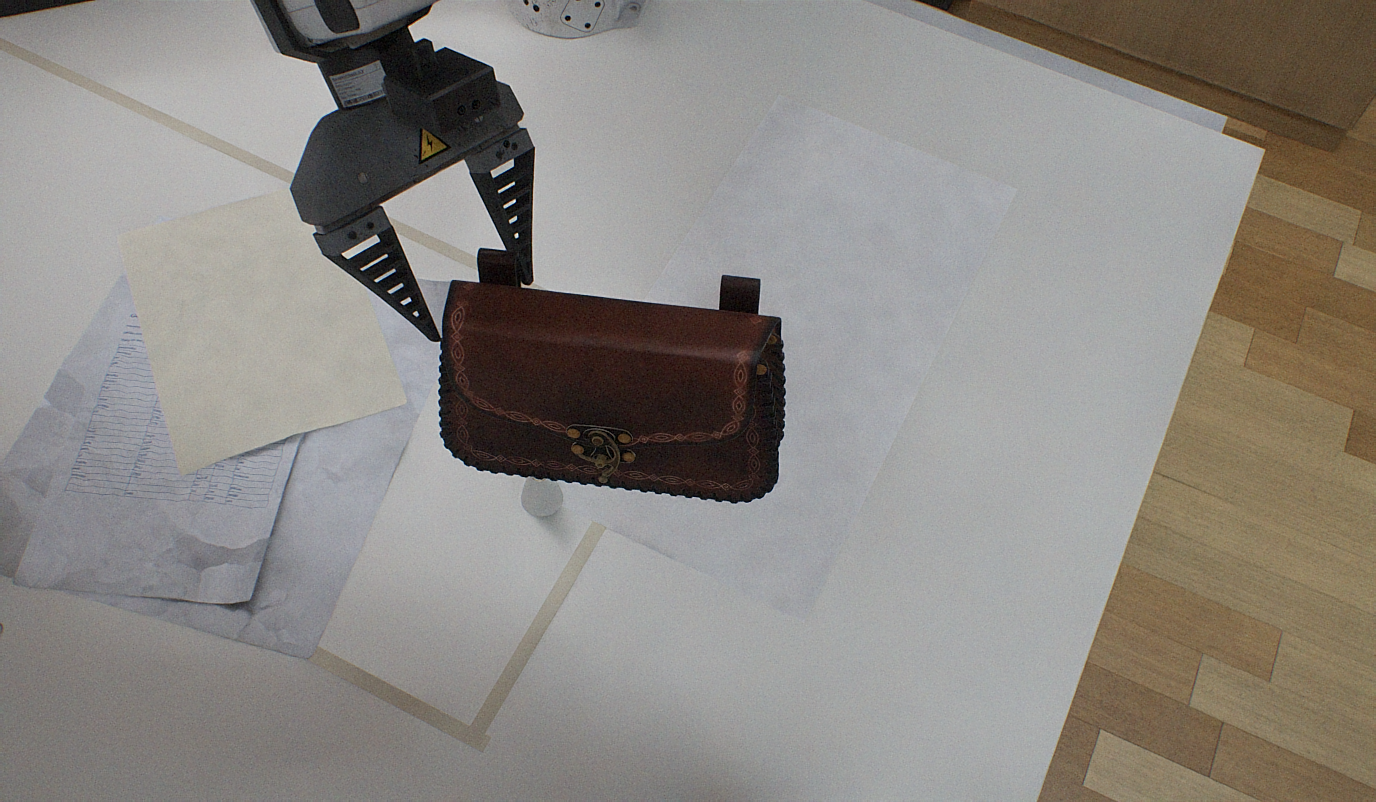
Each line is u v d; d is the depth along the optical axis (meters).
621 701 1.055
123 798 0.995
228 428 1.160
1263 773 1.914
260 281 1.252
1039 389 1.235
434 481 1.151
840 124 1.400
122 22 1.425
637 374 0.745
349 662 1.061
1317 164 2.560
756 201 1.338
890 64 1.453
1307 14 2.359
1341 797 1.901
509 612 1.090
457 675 1.060
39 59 1.390
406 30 0.691
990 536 1.151
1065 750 1.916
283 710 1.037
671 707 1.055
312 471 1.149
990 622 1.108
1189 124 1.428
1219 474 2.177
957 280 1.298
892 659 1.086
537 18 1.436
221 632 1.067
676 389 0.749
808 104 1.414
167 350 1.205
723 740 1.043
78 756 1.010
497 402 0.784
